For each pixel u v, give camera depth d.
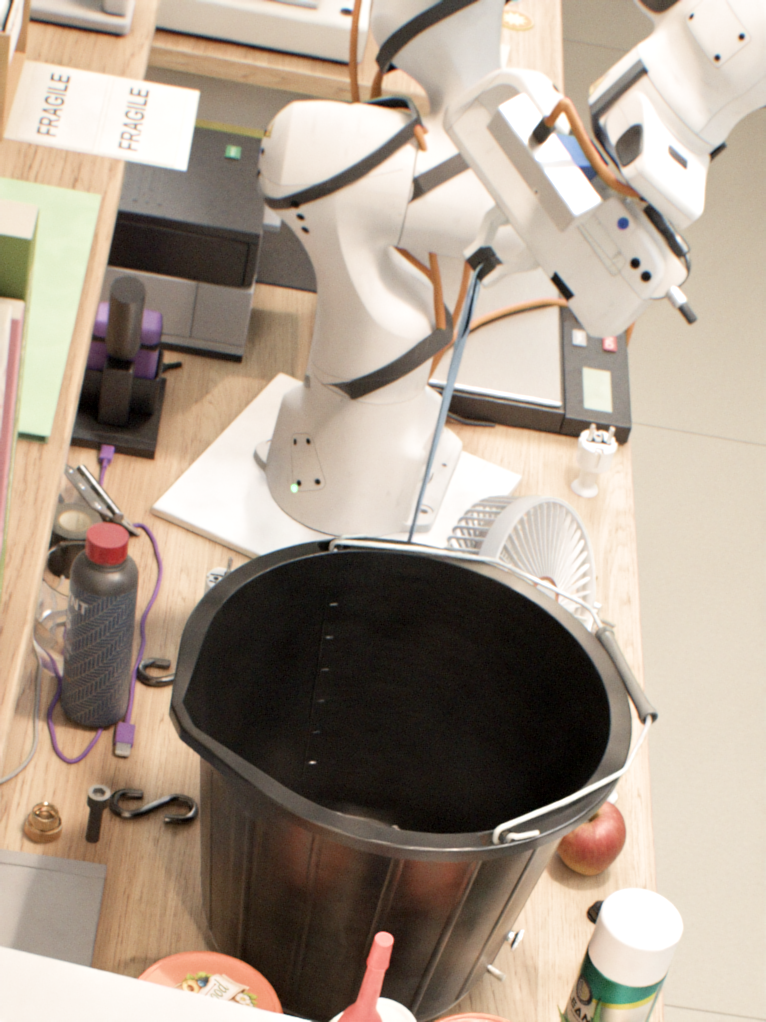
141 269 2.447
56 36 1.745
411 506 2.346
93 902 1.961
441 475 2.419
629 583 2.384
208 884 1.904
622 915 1.806
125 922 1.971
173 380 2.482
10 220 1.123
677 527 3.715
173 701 1.762
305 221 2.137
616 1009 1.833
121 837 2.035
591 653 1.880
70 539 2.211
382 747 2.032
